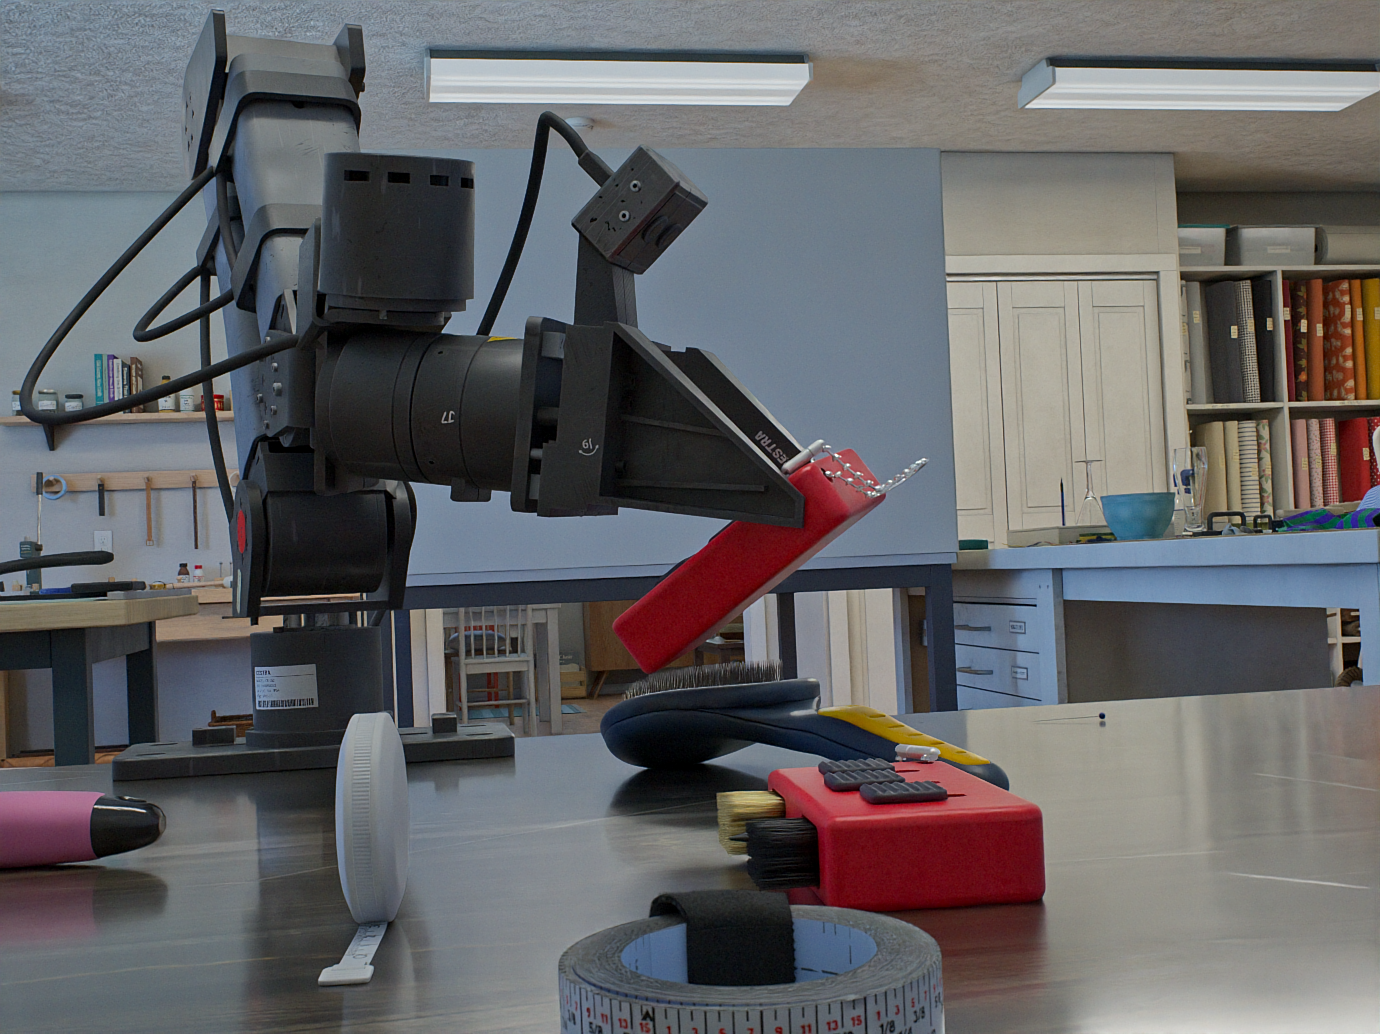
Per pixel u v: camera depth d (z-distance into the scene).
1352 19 5.133
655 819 0.574
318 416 0.646
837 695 6.415
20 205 6.621
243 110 0.807
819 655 6.521
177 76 5.213
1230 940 0.364
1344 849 0.465
